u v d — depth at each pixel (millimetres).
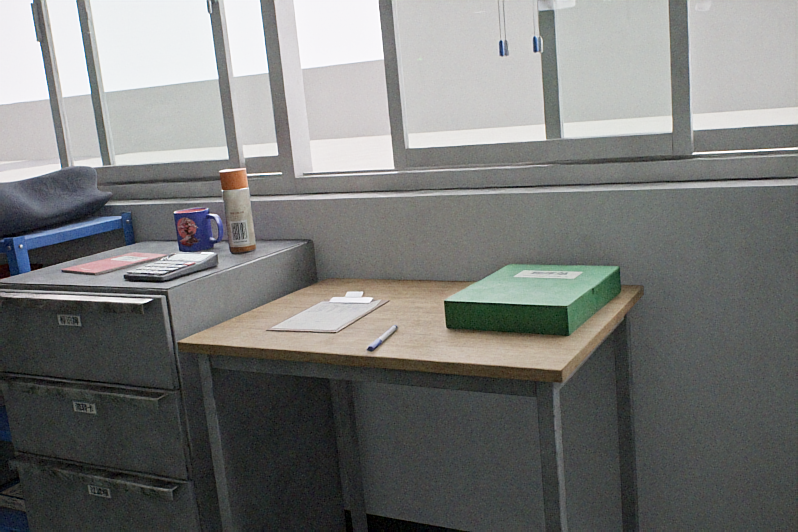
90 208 2452
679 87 1826
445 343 1529
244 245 2079
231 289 1914
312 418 2201
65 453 1983
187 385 1794
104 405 1882
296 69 2332
